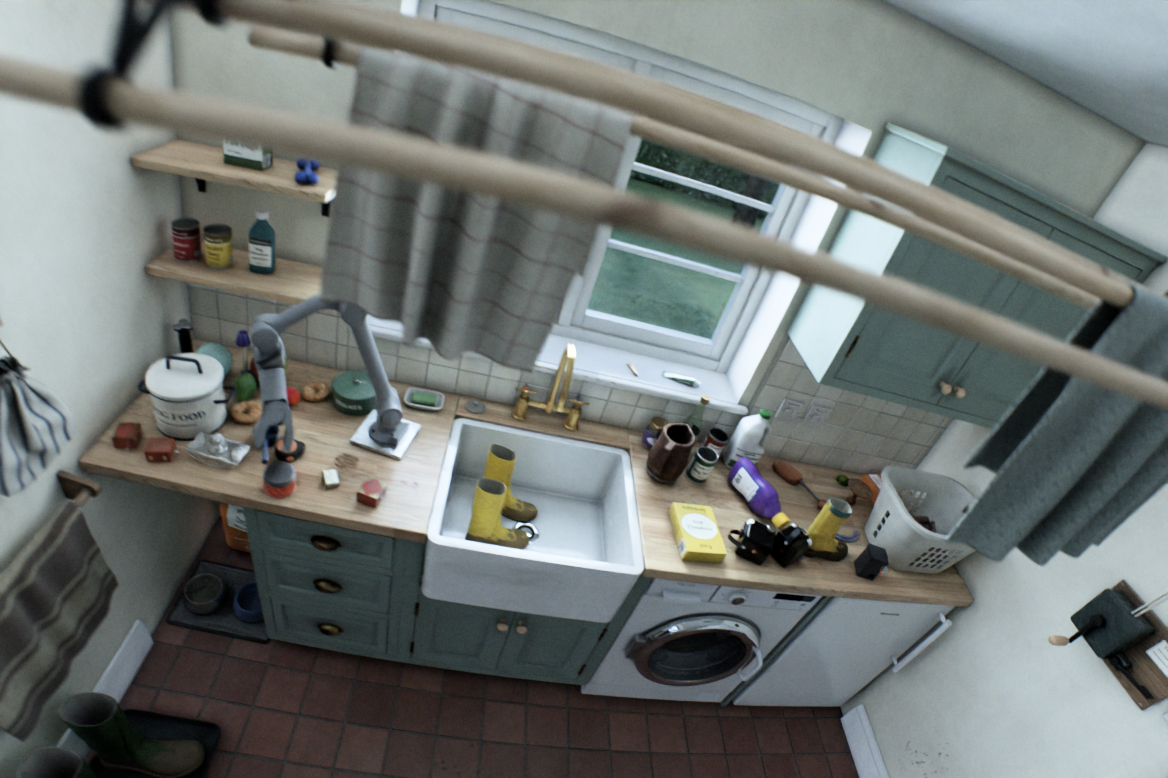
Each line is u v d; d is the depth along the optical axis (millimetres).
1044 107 1408
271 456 1472
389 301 767
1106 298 519
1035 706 1483
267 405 1333
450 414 1836
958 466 2025
